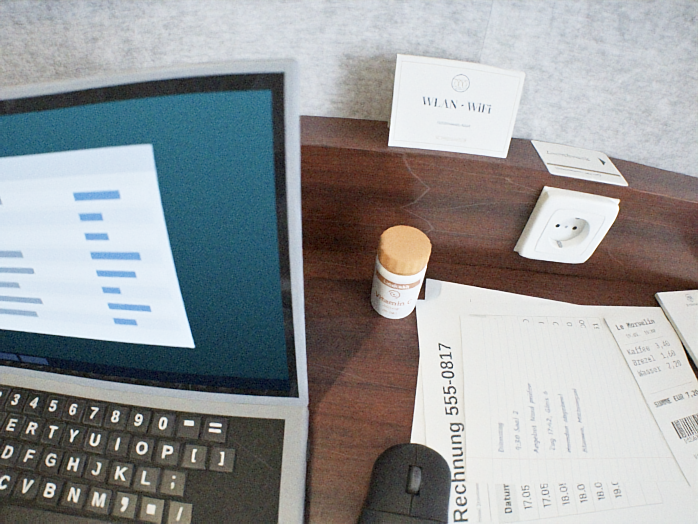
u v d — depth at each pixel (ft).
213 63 0.473
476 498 0.760
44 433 0.739
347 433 0.870
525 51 0.850
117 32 0.869
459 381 0.961
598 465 0.793
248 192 0.576
